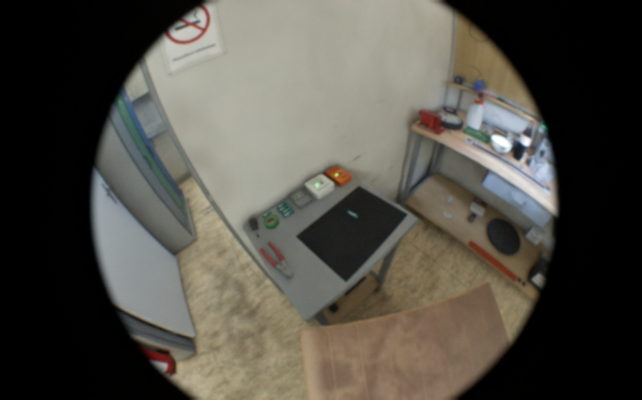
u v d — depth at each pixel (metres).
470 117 1.092
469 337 0.379
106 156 0.852
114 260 0.722
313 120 0.743
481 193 1.583
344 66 0.677
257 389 0.903
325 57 0.606
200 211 2.124
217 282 1.488
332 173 0.908
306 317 0.523
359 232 0.709
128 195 1.122
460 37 0.942
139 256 1.031
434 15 0.761
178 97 0.395
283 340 1.153
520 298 1.012
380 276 1.133
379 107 0.947
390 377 0.365
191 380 0.885
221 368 0.991
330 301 0.553
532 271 0.941
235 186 0.678
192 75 0.387
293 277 0.617
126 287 0.721
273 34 0.452
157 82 0.331
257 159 0.680
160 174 1.616
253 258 0.950
